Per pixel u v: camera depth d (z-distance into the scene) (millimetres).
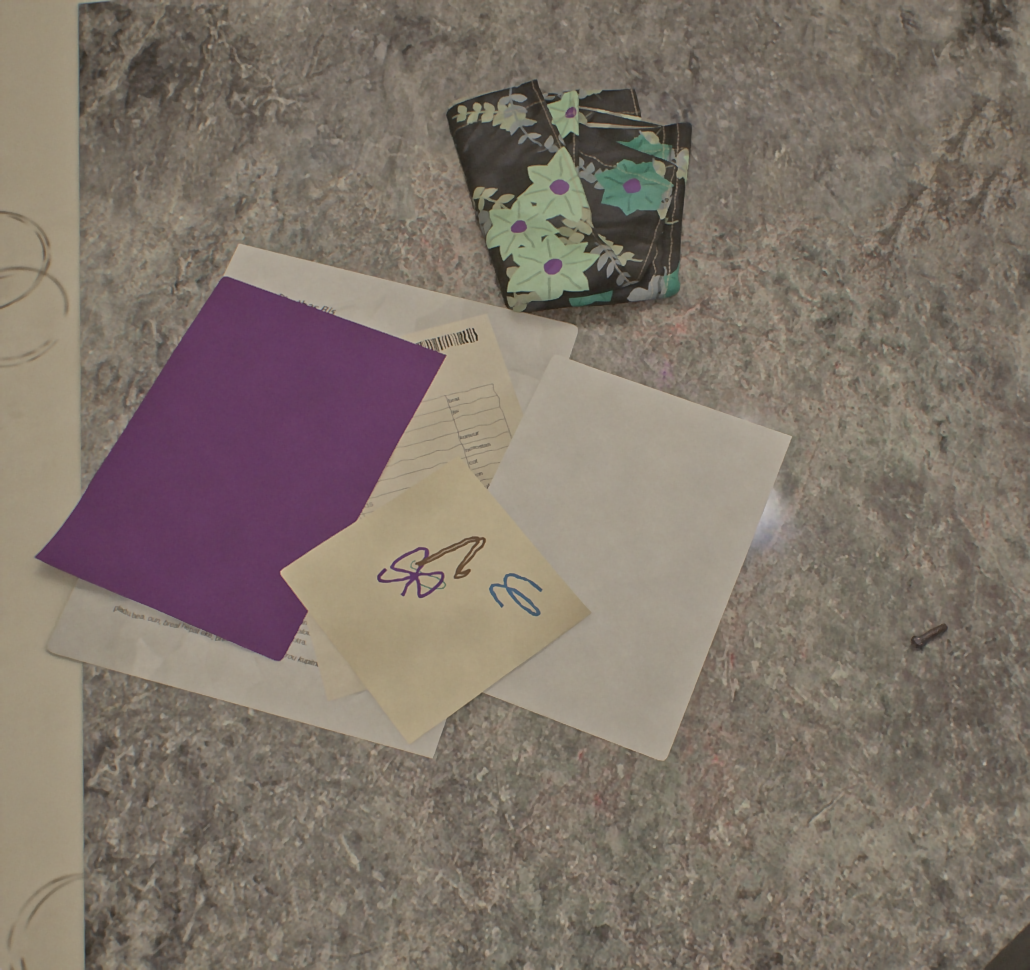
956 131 947
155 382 849
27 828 737
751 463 836
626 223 894
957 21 989
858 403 855
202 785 747
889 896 731
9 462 827
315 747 757
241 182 915
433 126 939
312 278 884
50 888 724
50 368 855
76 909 720
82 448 831
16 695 767
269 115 939
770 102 954
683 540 813
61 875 727
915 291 891
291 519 811
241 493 818
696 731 766
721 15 986
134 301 875
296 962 710
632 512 820
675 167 914
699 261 897
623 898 727
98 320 868
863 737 766
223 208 906
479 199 899
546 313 878
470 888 727
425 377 854
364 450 831
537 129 919
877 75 966
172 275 884
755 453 839
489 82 956
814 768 758
